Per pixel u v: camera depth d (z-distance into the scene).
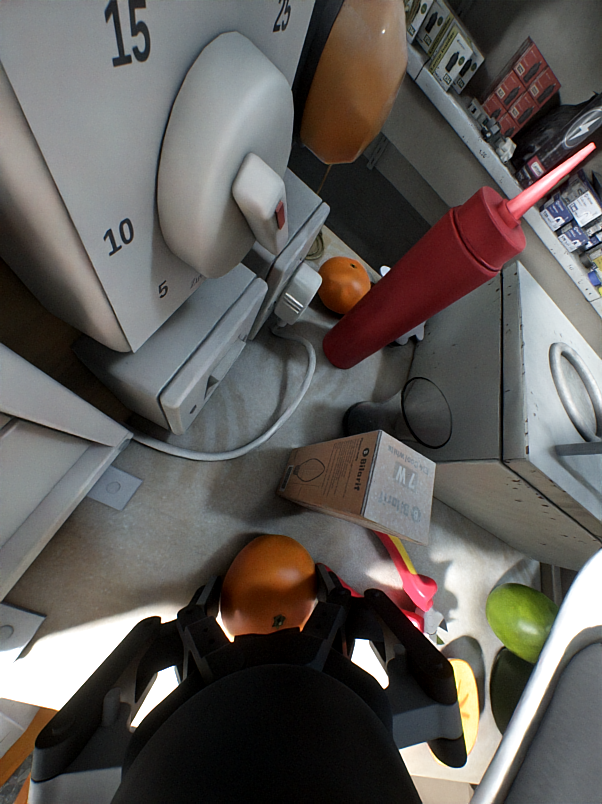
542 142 0.708
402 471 0.119
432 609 0.217
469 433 0.201
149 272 0.054
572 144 0.624
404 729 0.072
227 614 0.140
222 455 0.188
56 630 0.130
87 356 0.083
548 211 0.746
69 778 0.061
